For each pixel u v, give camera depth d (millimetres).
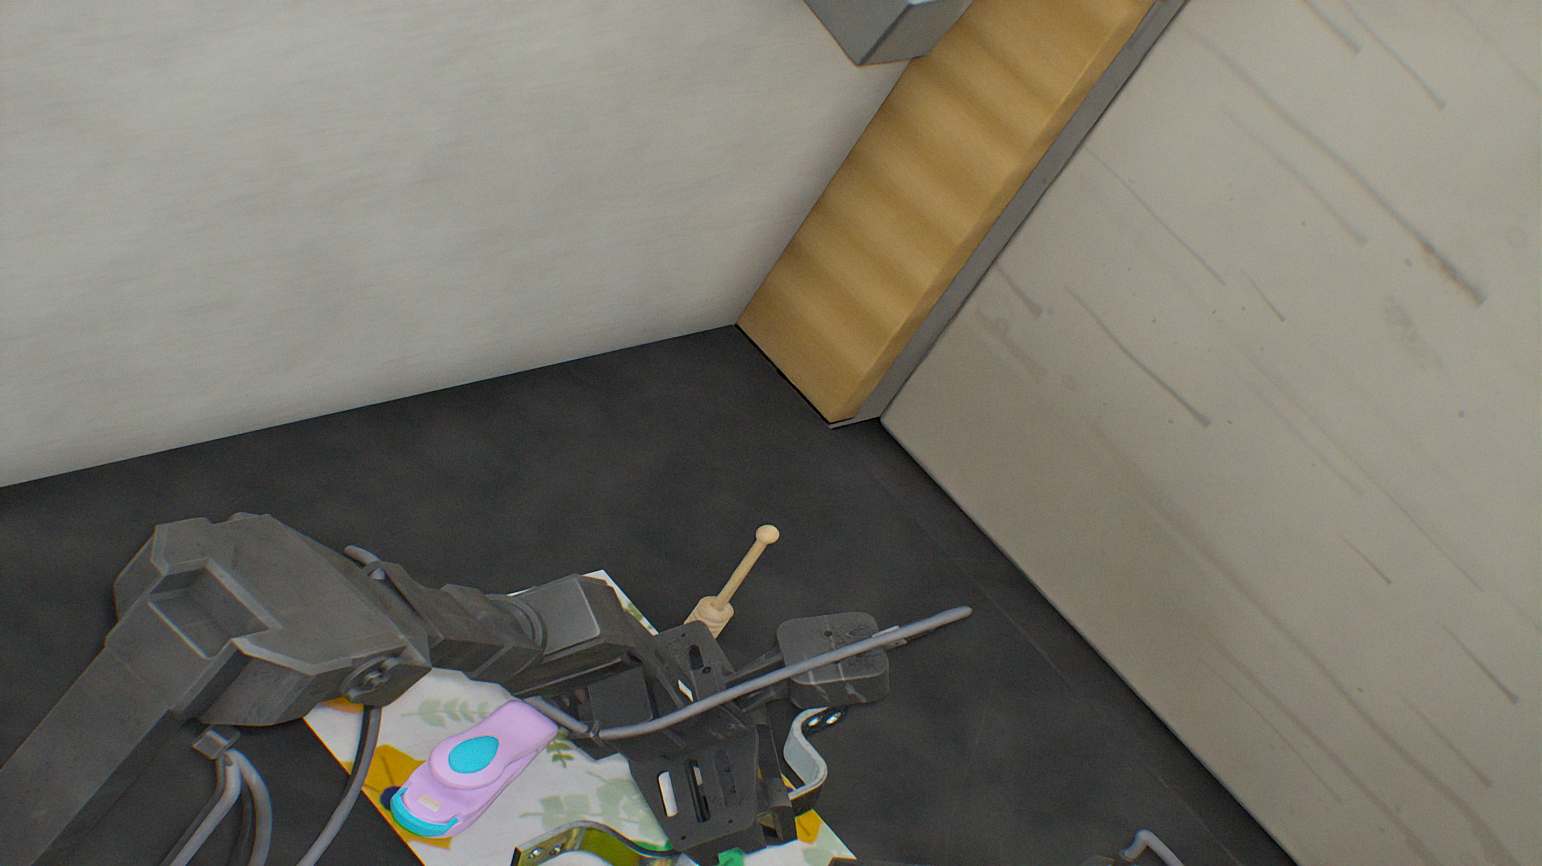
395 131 2100
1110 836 2299
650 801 1969
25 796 1632
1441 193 2108
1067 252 2328
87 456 2233
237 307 2175
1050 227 2333
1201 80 2213
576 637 1810
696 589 2336
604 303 2400
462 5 2027
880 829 2244
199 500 2257
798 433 2466
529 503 2343
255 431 2312
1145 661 2375
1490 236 2092
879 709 2313
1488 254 2096
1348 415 2201
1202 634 2333
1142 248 2282
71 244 2031
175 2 1893
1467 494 2153
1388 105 2118
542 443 2384
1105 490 2360
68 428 2194
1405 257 2139
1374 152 2135
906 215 2376
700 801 1980
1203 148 2226
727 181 2345
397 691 1640
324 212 2135
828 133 2359
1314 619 2263
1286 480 2249
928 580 2407
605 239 2329
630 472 2391
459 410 2381
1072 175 2307
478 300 2313
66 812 1621
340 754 2152
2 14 1829
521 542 2317
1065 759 2333
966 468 2445
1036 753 2329
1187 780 2357
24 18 1841
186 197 2050
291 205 2111
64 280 2058
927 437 2463
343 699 2134
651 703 1921
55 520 2210
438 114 2108
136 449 2256
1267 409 2245
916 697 2330
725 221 2389
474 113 2126
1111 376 2329
